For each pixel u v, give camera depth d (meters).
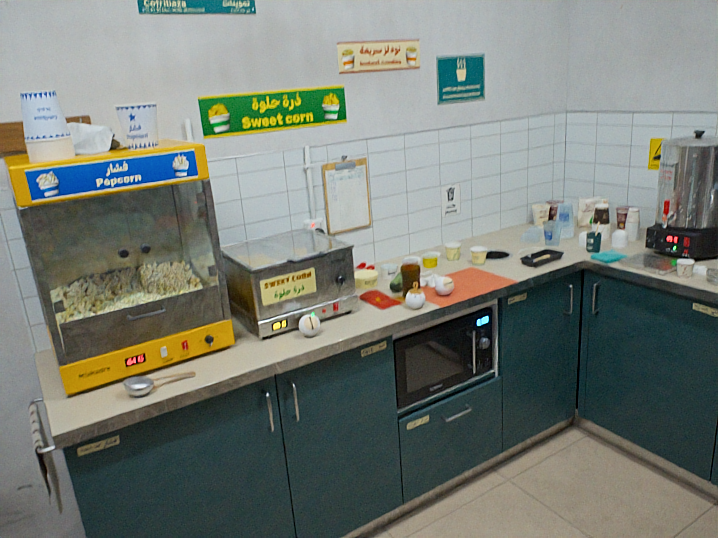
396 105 2.566
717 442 2.225
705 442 2.267
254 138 2.251
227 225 2.264
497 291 2.268
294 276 1.953
